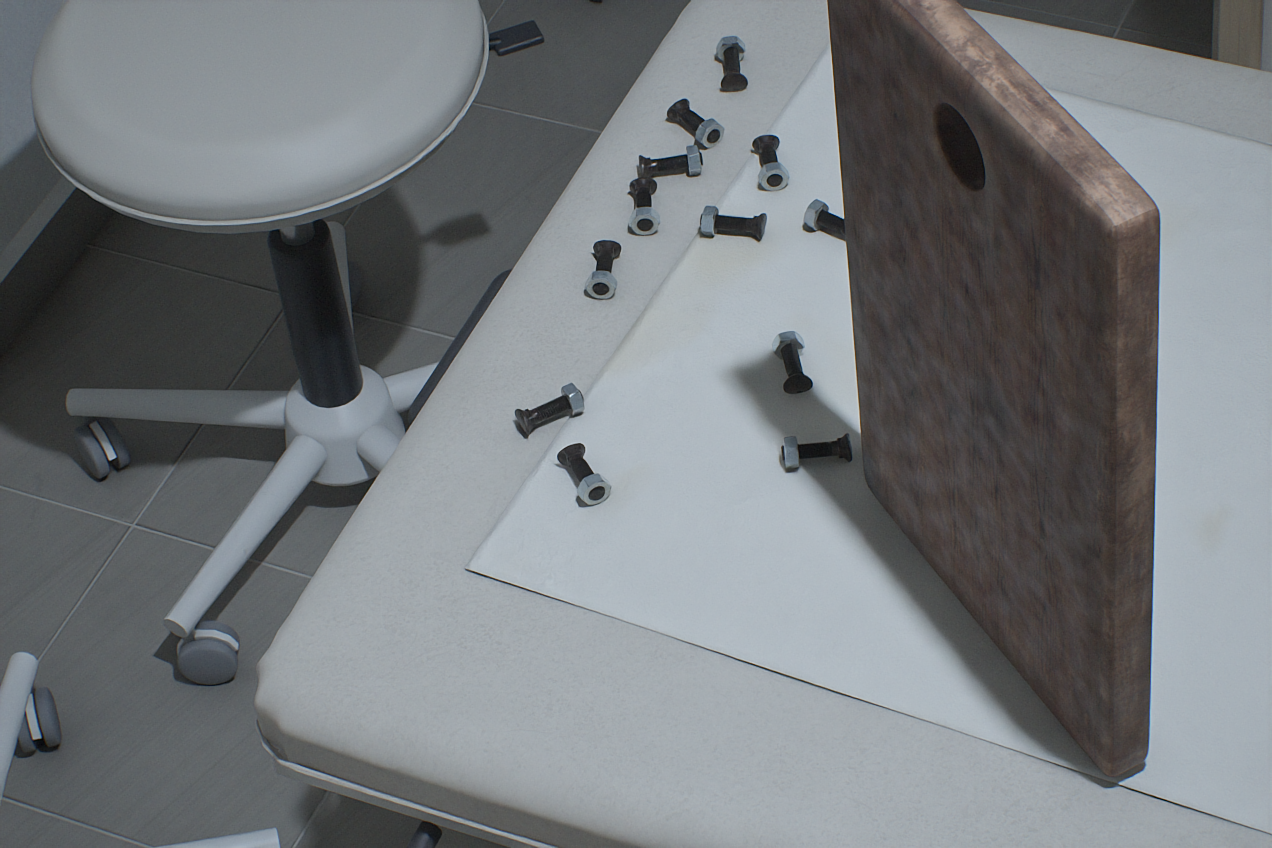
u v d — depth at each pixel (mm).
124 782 2671
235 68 2455
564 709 1783
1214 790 1701
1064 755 1726
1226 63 2110
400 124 2422
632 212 2053
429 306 3023
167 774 2673
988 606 1755
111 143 2424
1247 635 1770
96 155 2431
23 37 2954
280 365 2990
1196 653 1765
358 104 2416
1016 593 1708
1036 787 1716
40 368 3018
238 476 2898
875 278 1705
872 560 1833
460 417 1943
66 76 2474
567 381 1956
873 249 1690
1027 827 1699
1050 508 1615
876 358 1755
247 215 2411
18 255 3018
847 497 1868
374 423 2782
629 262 2022
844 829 1710
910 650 1786
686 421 1921
